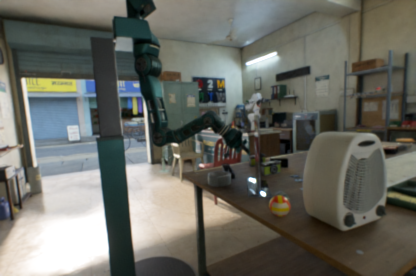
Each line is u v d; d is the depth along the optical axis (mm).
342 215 564
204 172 1270
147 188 3602
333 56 4147
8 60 4129
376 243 525
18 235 2270
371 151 602
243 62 6507
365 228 593
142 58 1010
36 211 2874
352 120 3875
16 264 1798
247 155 3000
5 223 2563
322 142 627
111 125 929
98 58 890
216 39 5723
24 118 4220
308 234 579
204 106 6051
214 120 949
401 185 862
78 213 2747
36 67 4258
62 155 7765
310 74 4605
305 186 649
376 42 3521
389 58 2986
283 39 5139
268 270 1287
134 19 934
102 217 2600
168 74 5158
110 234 950
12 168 2810
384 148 1509
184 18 4410
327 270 1263
